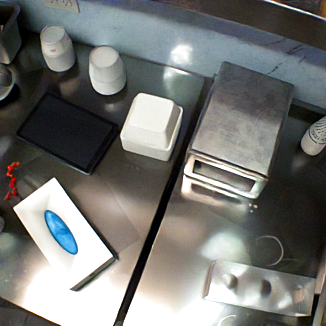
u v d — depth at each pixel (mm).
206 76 1166
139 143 979
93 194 995
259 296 795
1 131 1070
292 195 986
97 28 1100
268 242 940
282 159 1025
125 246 942
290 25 469
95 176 1014
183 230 956
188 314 877
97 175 1015
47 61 1118
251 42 937
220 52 1014
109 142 1037
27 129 1050
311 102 1056
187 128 1068
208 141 889
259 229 953
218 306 883
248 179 999
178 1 503
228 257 928
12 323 1704
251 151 878
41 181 1010
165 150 970
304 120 1070
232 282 903
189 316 875
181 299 891
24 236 953
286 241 940
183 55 1081
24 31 1213
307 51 889
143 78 1129
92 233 889
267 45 925
